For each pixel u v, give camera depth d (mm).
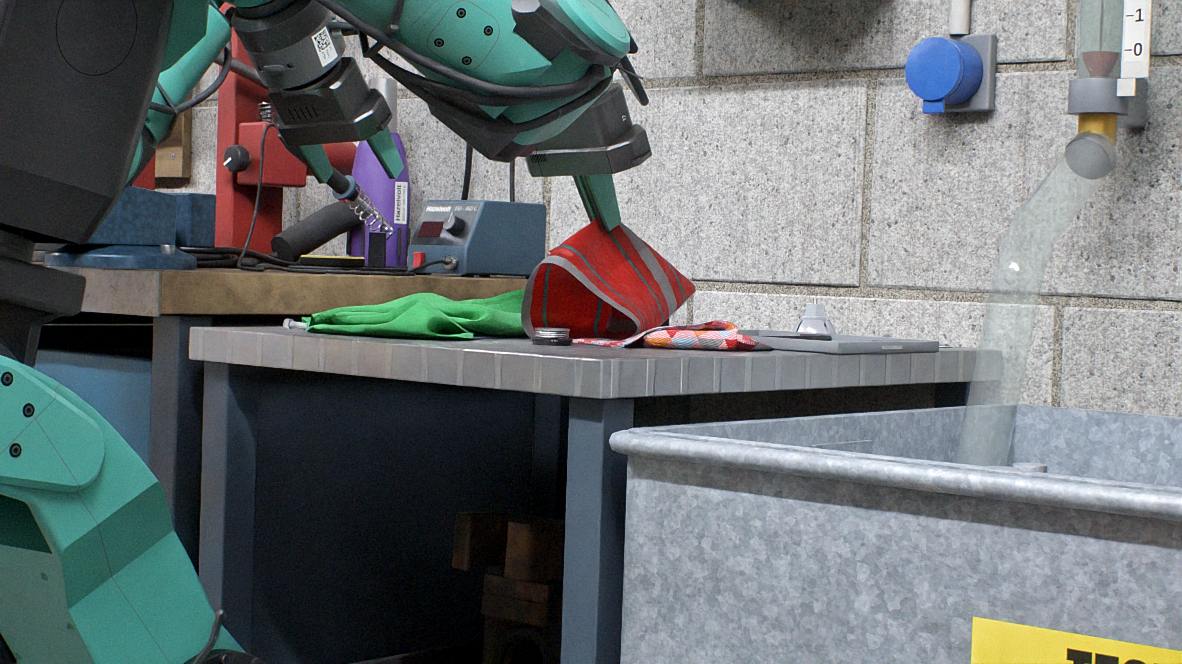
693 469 1376
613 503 1462
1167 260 1775
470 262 2098
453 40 1290
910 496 1258
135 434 1841
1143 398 1791
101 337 2464
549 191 2286
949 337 1927
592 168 1656
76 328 2436
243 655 1491
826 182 2022
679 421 2153
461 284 2049
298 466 1958
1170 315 1774
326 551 1992
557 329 1627
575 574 1467
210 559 1762
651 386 1477
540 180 2290
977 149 1906
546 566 1697
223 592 1752
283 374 1937
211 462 1760
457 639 2143
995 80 1892
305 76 1806
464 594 2148
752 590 1343
